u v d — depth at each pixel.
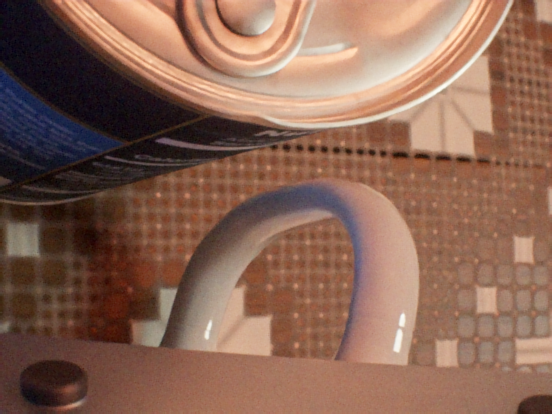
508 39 0.304
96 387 0.093
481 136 0.295
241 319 0.252
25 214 0.228
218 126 0.133
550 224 0.306
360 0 0.142
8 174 0.192
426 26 0.146
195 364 0.099
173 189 0.246
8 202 0.223
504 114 0.300
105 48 0.119
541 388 0.099
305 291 0.262
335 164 0.270
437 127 0.286
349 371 0.100
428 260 0.281
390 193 0.276
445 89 0.289
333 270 0.266
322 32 0.138
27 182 0.196
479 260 0.290
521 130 0.303
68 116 0.146
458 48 0.149
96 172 0.176
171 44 0.127
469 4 0.151
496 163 0.298
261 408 0.092
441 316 0.282
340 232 0.269
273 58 0.132
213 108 0.125
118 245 0.239
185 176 0.248
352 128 0.272
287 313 0.259
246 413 0.091
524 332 0.297
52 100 0.142
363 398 0.095
